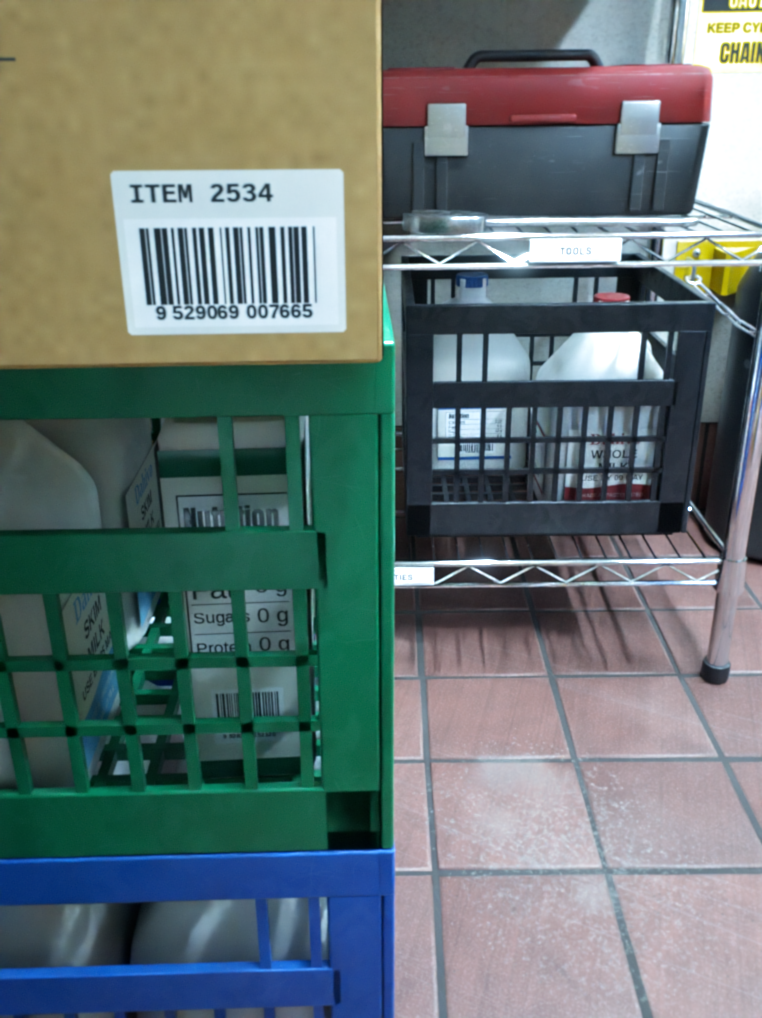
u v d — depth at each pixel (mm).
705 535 1491
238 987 534
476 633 1234
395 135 998
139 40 308
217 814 484
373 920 516
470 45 1294
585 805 939
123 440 619
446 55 1299
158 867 496
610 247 924
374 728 466
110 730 462
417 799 948
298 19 308
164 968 531
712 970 761
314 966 531
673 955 775
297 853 496
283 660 449
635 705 1086
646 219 942
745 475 1017
